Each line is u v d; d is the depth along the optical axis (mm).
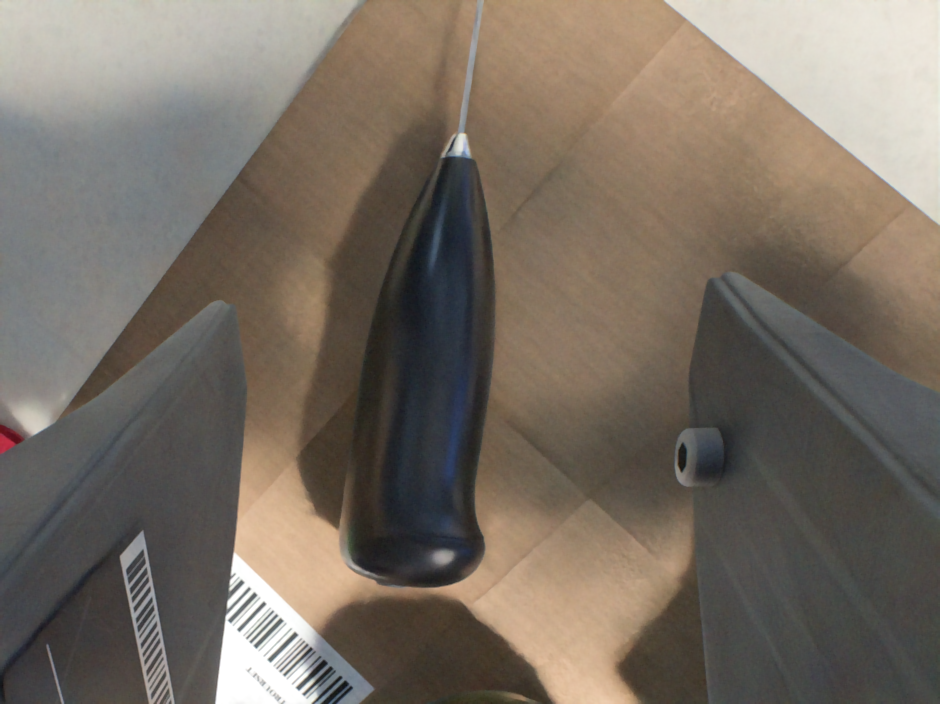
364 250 246
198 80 256
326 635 273
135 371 79
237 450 97
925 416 55
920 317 207
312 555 270
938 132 202
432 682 265
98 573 64
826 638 59
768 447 68
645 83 216
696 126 214
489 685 259
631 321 228
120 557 67
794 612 64
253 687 285
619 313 228
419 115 235
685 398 227
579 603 246
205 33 253
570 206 227
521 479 245
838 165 207
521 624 252
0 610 52
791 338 67
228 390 93
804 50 208
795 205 211
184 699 84
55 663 58
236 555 278
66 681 60
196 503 84
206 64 255
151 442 73
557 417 238
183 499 81
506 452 244
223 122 256
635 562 239
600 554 242
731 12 211
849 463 56
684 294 222
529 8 221
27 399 297
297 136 246
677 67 213
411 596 262
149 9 257
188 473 82
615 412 233
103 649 65
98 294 280
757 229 214
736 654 76
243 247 258
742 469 74
